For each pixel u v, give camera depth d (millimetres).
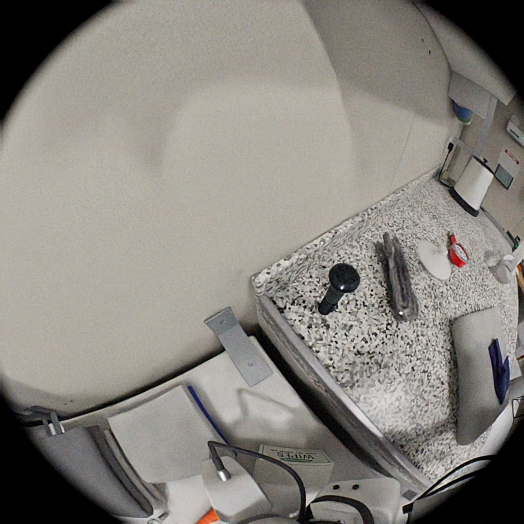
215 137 92
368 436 137
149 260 121
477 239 355
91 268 89
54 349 85
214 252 160
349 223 274
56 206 51
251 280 232
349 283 173
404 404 158
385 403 166
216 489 69
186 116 73
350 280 175
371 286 276
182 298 174
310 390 279
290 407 215
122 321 138
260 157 120
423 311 241
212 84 66
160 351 218
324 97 105
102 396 202
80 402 163
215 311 232
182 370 325
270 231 188
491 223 433
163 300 158
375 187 271
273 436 186
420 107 177
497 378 84
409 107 163
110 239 90
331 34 58
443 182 579
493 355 114
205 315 224
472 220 418
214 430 171
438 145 389
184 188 104
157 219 105
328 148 150
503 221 633
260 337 474
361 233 335
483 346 136
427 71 111
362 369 201
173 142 79
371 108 135
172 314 181
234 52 55
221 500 59
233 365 255
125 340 157
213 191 118
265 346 501
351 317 247
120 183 74
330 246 275
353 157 180
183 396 188
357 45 69
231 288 217
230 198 131
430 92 157
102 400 212
